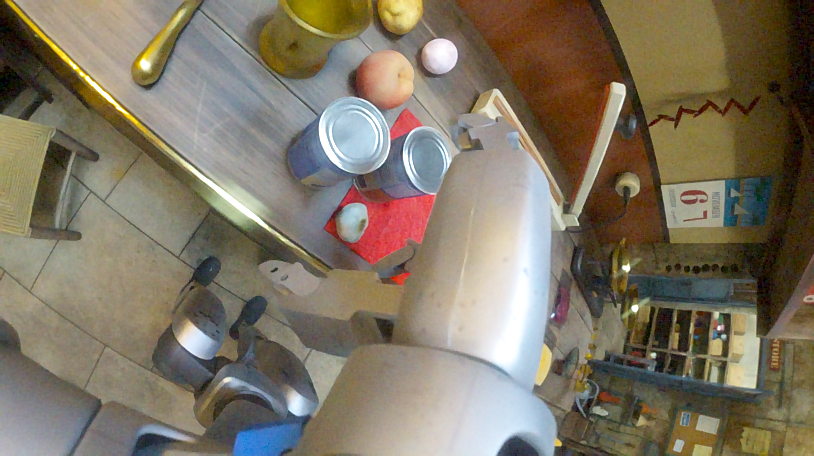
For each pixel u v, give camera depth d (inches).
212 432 8.61
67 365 25.16
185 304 17.35
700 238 26.14
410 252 10.51
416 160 12.14
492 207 3.06
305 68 13.32
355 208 13.62
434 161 12.73
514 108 25.12
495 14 20.82
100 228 29.84
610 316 148.54
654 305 128.61
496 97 19.60
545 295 2.77
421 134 12.35
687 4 11.77
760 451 48.95
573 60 20.60
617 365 103.37
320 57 12.77
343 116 10.43
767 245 19.33
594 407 109.87
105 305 29.65
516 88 25.66
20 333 21.39
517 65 23.96
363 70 13.86
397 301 3.71
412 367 2.09
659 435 85.67
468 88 21.32
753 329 119.89
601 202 32.04
